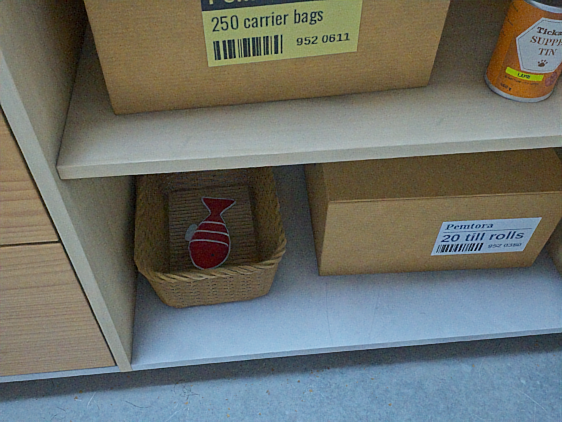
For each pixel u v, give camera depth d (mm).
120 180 837
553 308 890
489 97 603
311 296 901
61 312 696
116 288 760
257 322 869
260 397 911
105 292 696
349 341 849
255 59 552
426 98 601
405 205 801
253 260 940
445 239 868
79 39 655
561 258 926
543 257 956
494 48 603
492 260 920
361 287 913
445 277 928
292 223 1002
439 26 557
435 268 928
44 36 526
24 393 914
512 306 892
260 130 566
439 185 806
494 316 880
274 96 590
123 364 816
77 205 597
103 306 695
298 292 906
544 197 807
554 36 538
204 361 837
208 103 584
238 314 878
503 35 575
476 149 568
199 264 901
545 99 601
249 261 938
